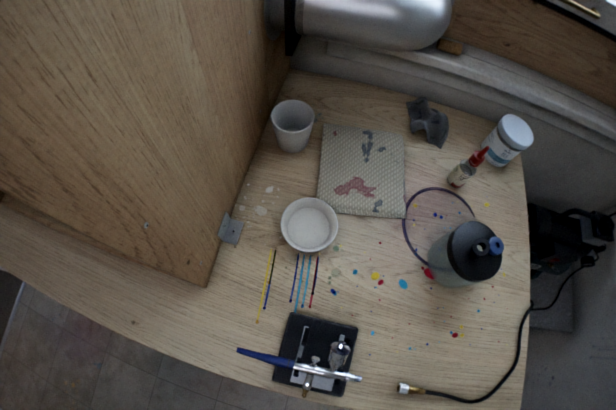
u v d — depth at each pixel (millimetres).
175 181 263
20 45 85
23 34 84
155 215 241
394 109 564
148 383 1095
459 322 402
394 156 502
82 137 139
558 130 512
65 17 101
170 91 214
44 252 431
